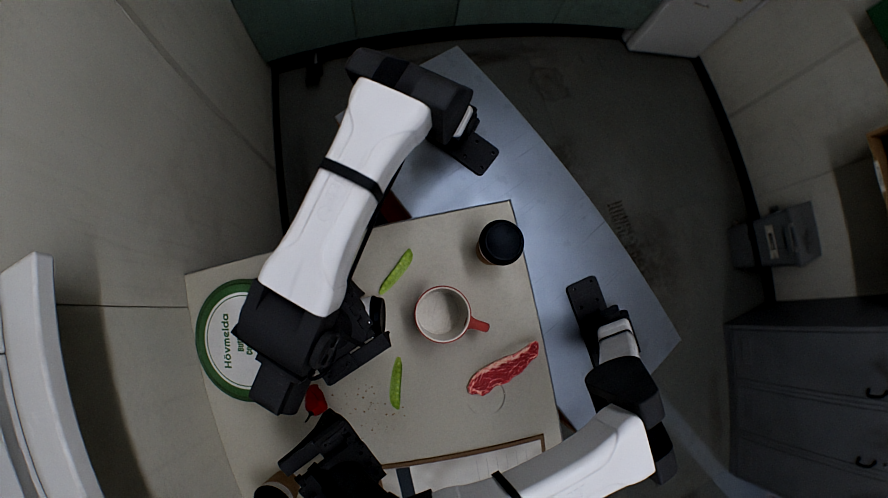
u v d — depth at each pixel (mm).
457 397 579
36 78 163
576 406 675
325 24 1067
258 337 258
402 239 594
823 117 927
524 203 702
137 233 413
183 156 576
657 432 283
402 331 580
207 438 480
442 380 579
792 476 950
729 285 1505
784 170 1257
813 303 1139
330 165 250
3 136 129
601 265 710
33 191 192
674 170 1520
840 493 642
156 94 464
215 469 467
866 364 643
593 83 1511
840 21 607
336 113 1347
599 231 717
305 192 1302
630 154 1493
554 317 687
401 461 556
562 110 1470
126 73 362
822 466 786
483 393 575
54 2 144
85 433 221
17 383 132
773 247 1219
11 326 136
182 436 413
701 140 1571
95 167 312
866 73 599
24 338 140
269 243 1049
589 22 1330
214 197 709
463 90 274
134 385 341
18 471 97
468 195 690
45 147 206
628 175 1479
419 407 570
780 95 1134
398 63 278
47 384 143
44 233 213
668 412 1396
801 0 753
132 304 379
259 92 1094
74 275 264
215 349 465
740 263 1462
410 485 549
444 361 583
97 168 317
